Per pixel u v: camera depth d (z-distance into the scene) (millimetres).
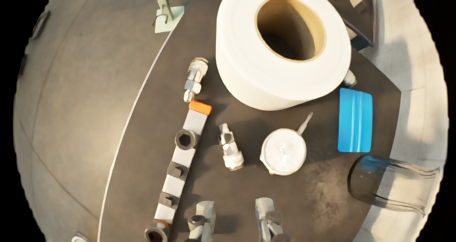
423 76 324
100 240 266
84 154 1198
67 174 1172
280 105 237
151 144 283
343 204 302
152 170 281
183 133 241
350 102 303
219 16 189
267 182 293
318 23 202
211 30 296
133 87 1248
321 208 298
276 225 127
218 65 269
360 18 532
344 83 298
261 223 132
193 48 292
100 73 1230
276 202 293
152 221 277
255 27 190
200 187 286
